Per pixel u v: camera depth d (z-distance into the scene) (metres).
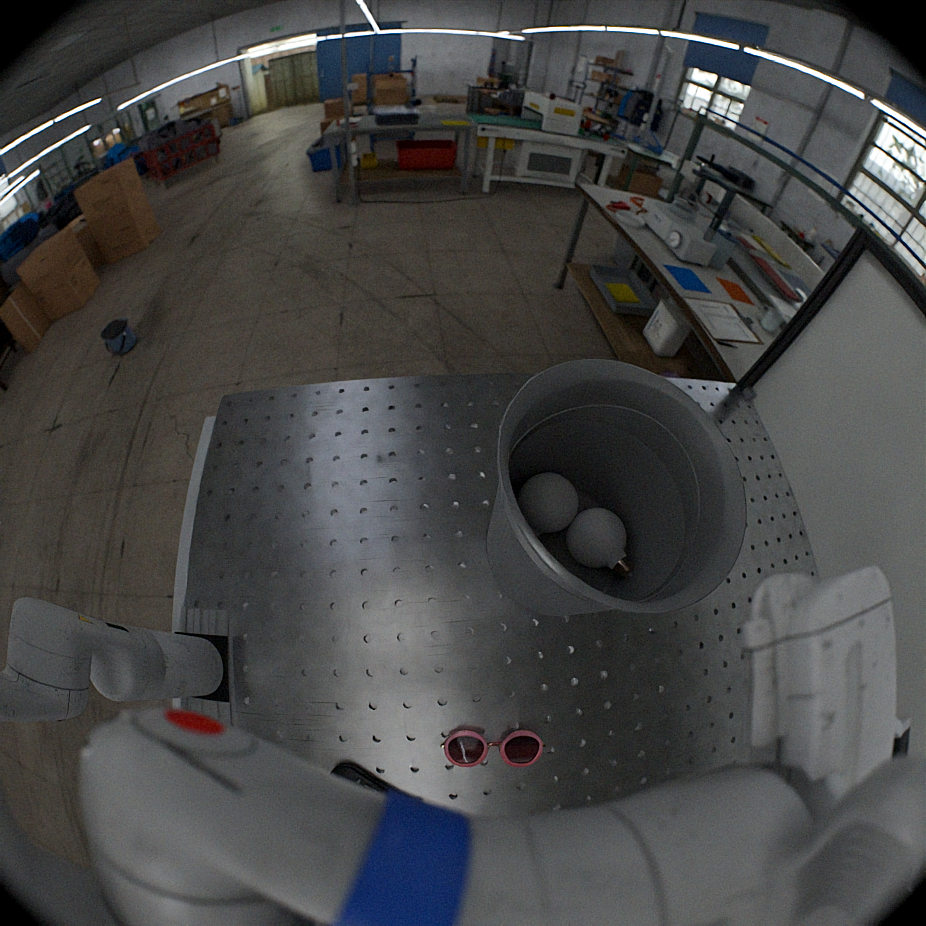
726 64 2.006
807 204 2.251
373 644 0.506
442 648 0.511
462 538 0.588
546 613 0.514
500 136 2.366
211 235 2.520
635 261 2.022
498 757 0.440
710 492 0.380
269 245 2.368
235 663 0.467
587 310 2.141
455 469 0.642
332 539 0.573
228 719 0.404
